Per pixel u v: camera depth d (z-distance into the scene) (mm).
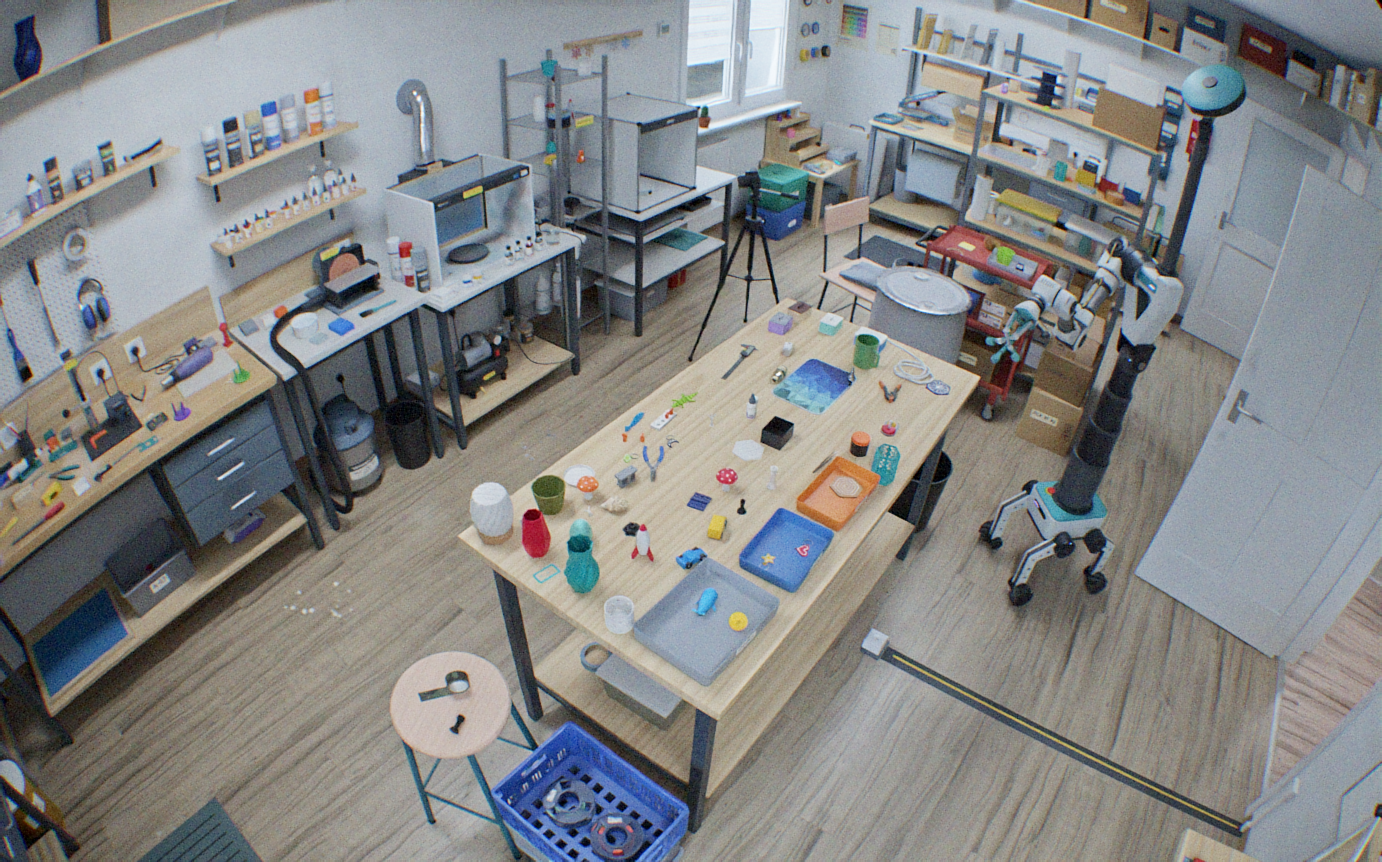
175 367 2294
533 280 4196
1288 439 2158
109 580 2427
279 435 2542
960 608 2839
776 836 2115
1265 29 3270
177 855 1782
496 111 3397
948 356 3305
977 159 3493
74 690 1990
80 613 2248
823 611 2553
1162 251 4728
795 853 2068
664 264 4319
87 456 1990
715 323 4432
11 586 2053
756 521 1923
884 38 5365
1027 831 2072
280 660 2492
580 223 4143
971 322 3554
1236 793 2042
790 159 5485
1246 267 4255
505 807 1649
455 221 3338
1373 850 810
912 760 2321
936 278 3418
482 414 3484
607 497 1972
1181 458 3635
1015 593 2801
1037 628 2751
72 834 1698
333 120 2566
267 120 2300
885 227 5764
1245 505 2421
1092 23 4006
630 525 1879
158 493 2662
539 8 3259
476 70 3166
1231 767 2138
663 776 2278
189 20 1892
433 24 2831
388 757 2245
